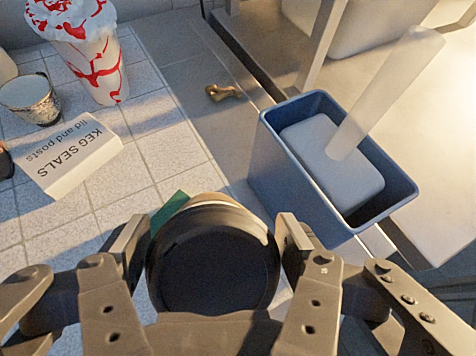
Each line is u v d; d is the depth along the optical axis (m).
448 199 0.374
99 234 0.308
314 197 0.209
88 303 0.065
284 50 0.519
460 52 0.539
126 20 0.539
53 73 0.432
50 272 0.083
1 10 0.435
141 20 0.515
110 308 0.065
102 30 0.287
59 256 0.294
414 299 0.075
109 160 0.356
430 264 0.332
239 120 0.401
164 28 0.505
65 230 0.308
